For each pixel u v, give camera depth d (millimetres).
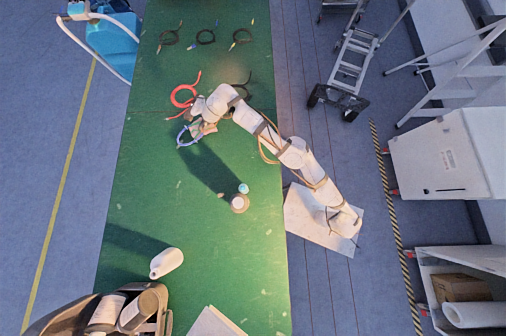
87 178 1696
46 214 1607
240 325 731
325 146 1784
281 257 799
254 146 941
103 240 817
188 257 799
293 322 1392
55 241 1547
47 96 1937
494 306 1074
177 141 925
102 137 1808
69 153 1762
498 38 1113
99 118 1866
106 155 1757
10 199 1643
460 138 1046
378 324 1389
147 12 1197
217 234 825
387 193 1659
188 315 741
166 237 821
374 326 1385
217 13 1195
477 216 1549
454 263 1330
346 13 2267
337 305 1422
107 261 794
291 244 1542
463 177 1037
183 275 780
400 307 1419
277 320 736
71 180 1690
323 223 865
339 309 1415
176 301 754
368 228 1577
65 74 2014
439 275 1304
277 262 794
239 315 741
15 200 1640
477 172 971
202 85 1042
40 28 2196
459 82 1662
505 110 1044
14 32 2179
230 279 776
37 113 1881
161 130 965
